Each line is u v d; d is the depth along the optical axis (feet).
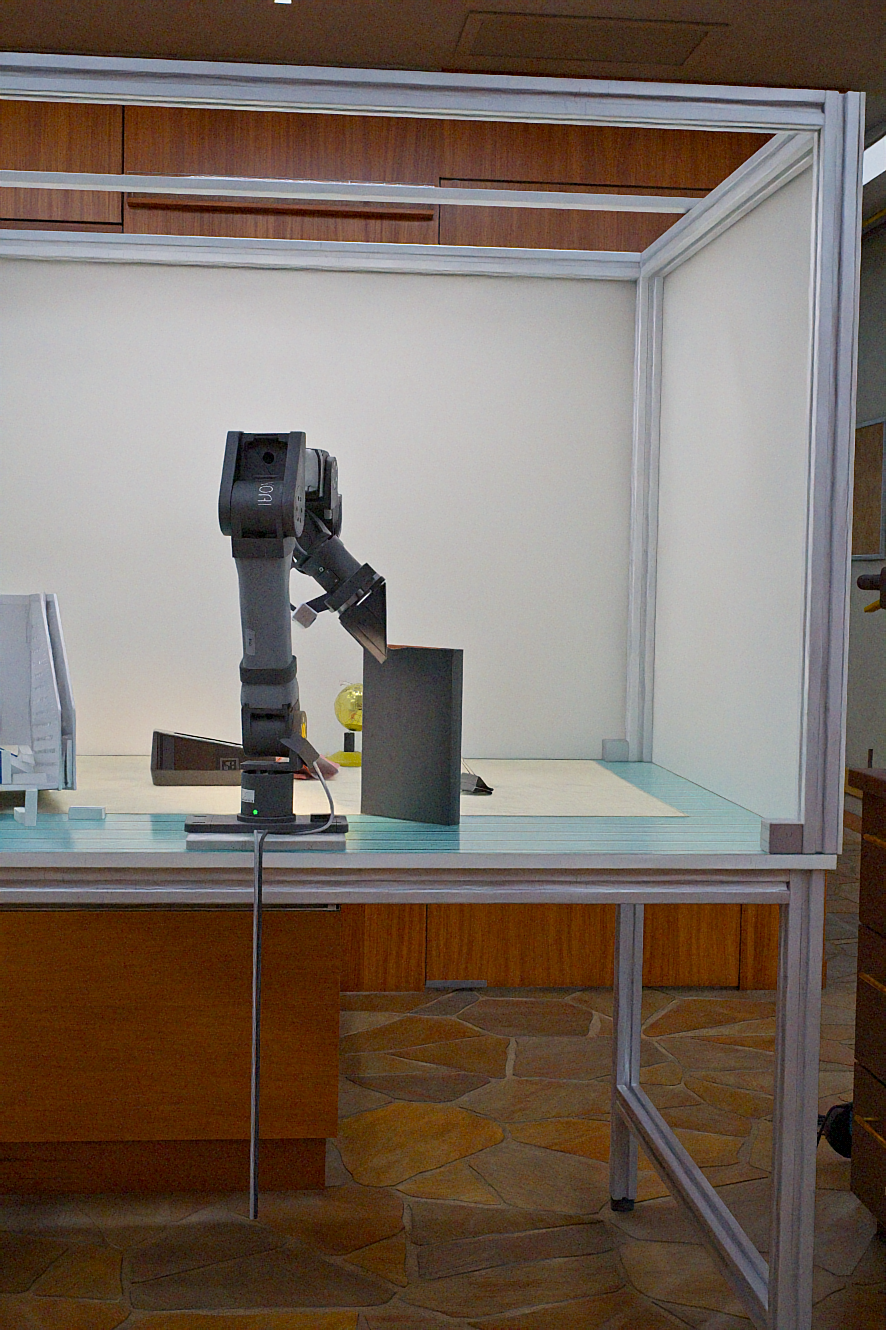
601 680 9.769
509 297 9.604
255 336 9.484
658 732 9.534
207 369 9.469
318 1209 9.724
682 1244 9.301
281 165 14.394
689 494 8.893
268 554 6.338
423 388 9.586
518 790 8.254
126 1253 9.065
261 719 6.565
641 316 9.547
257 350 9.489
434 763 7.077
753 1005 14.622
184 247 9.322
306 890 6.348
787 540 7.180
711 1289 8.723
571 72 14.519
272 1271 8.849
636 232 14.711
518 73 14.529
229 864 6.280
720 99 6.307
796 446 7.073
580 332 9.652
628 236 14.706
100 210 14.265
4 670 7.918
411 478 9.607
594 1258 9.094
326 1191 10.011
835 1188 10.217
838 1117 10.598
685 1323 8.333
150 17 13.286
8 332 9.358
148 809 7.350
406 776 7.169
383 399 9.568
